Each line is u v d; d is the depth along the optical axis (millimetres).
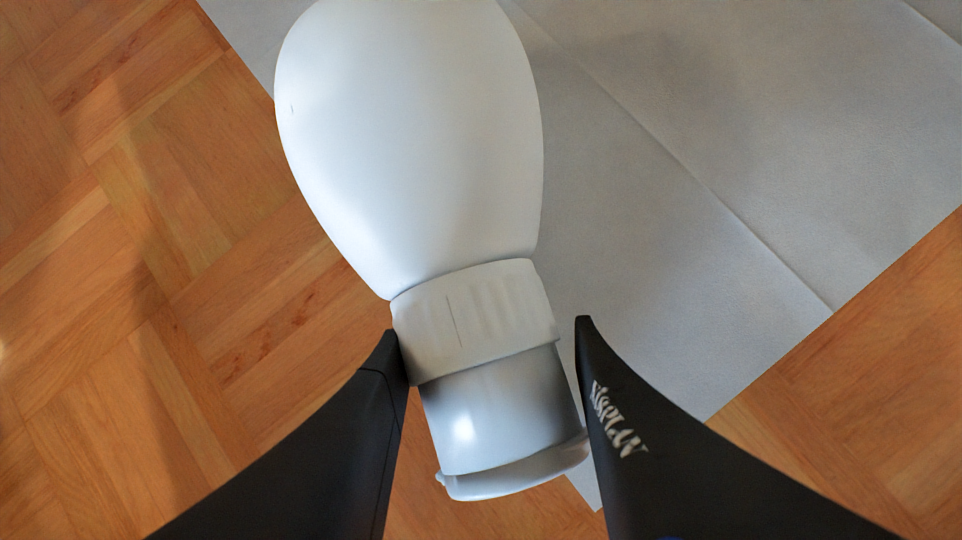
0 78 197
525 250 121
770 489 70
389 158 112
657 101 152
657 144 149
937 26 143
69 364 166
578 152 152
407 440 144
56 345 169
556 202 150
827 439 127
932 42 142
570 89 157
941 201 134
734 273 139
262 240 164
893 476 124
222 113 176
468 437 108
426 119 111
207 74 180
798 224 138
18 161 187
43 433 163
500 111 115
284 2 181
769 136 144
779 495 69
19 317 173
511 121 116
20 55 197
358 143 113
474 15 118
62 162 183
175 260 167
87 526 154
